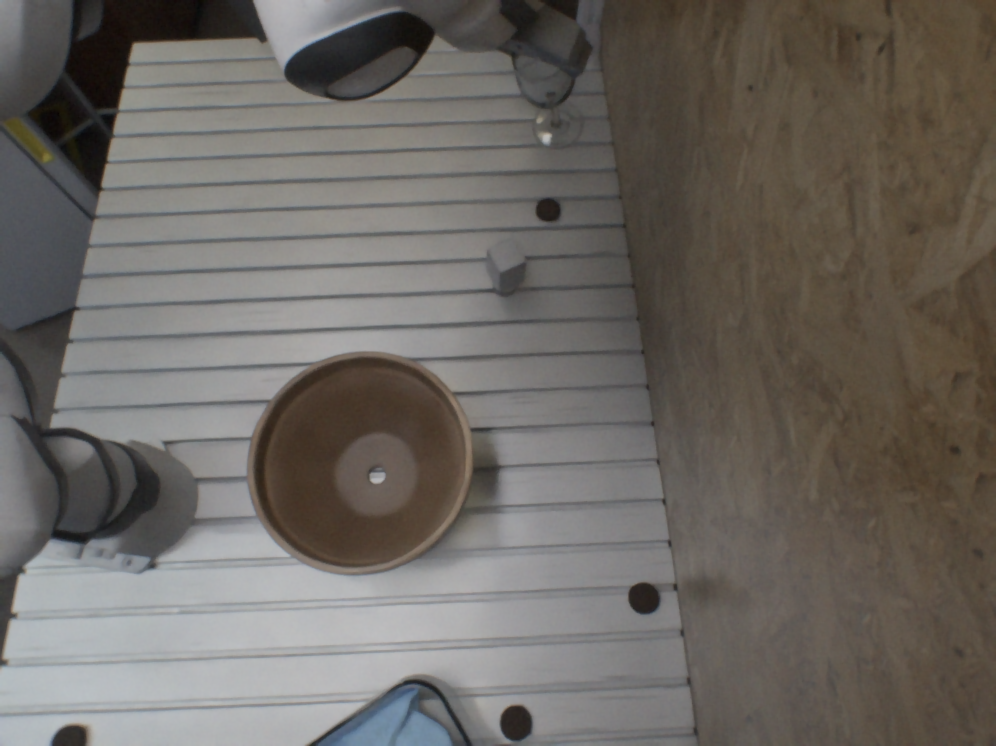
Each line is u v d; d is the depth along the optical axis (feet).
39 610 2.708
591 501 2.881
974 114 1.019
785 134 1.641
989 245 1.002
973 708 1.070
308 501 2.731
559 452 2.962
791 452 1.682
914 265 1.178
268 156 3.612
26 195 4.586
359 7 1.298
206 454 2.957
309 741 2.532
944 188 1.093
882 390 1.289
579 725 2.553
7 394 1.863
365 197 3.478
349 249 3.358
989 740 1.036
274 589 2.742
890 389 1.263
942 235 1.103
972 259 1.038
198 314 3.220
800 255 1.594
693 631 2.546
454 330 3.188
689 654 2.608
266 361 3.127
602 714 2.568
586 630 2.683
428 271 3.310
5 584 4.995
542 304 3.241
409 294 3.290
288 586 2.746
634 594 2.694
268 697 2.592
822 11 1.442
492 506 2.875
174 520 2.741
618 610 2.712
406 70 1.507
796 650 1.693
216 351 3.146
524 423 3.013
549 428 3.045
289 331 3.211
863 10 1.292
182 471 2.864
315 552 2.491
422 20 1.395
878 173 1.271
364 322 3.204
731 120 1.976
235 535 2.824
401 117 3.680
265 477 2.594
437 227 3.408
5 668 2.624
